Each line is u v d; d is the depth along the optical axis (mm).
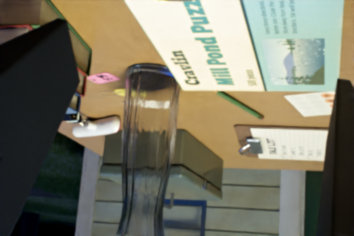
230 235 3180
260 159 1245
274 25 507
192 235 3254
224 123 1011
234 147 1168
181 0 376
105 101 959
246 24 511
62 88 82
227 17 502
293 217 3084
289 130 994
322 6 466
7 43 74
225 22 511
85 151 3597
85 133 1075
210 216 3246
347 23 607
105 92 913
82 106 1001
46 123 80
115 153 1116
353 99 65
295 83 636
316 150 1105
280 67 597
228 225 3204
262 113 934
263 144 1103
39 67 76
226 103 904
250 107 910
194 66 619
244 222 3175
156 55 746
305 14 482
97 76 844
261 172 3206
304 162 1230
